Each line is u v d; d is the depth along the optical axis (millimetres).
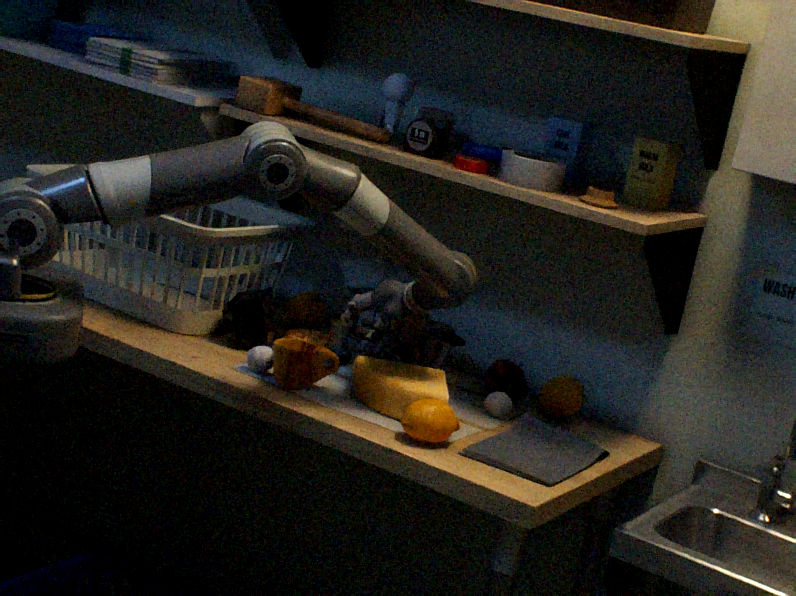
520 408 2726
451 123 2767
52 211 2191
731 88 2555
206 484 3279
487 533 2909
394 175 2944
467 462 2378
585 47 2701
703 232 2616
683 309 2647
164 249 3279
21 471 3579
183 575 3339
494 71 2804
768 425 2588
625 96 2669
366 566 3071
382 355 2662
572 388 2667
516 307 2826
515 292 2825
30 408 3544
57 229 2197
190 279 3083
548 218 2773
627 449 2616
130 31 3268
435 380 2561
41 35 3187
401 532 3017
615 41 2670
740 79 2556
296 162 2271
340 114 2744
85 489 3474
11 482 3600
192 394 3276
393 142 2754
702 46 2354
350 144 2658
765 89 2407
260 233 2770
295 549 3165
